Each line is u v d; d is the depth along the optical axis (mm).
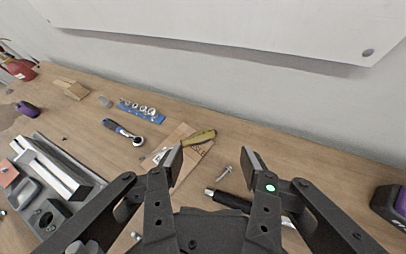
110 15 293
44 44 637
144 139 384
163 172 85
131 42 365
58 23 404
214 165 331
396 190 228
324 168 298
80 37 450
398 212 209
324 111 282
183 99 499
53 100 547
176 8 222
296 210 76
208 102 445
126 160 365
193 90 426
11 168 368
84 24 356
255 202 58
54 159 366
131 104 440
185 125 397
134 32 305
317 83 241
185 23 237
